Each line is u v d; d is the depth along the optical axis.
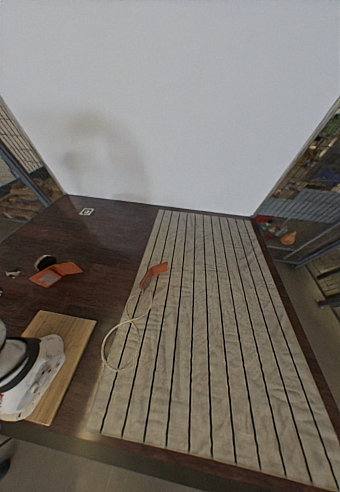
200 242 0.901
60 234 0.902
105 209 1.105
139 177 0.996
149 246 0.862
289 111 0.616
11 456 0.829
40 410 0.406
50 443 0.378
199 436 0.393
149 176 0.977
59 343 0.500
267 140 0.711
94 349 0.515
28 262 0.752
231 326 0.583
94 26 0.520
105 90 0.656
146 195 1.115
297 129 0.659
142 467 0.360
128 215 1.064
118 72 0.604
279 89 0.571
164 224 1.008
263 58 0.518
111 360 0.495
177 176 0.944
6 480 0.779
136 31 0.514
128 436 0.389
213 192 0.998
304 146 0.695
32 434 0.387
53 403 0.416
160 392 0.448
